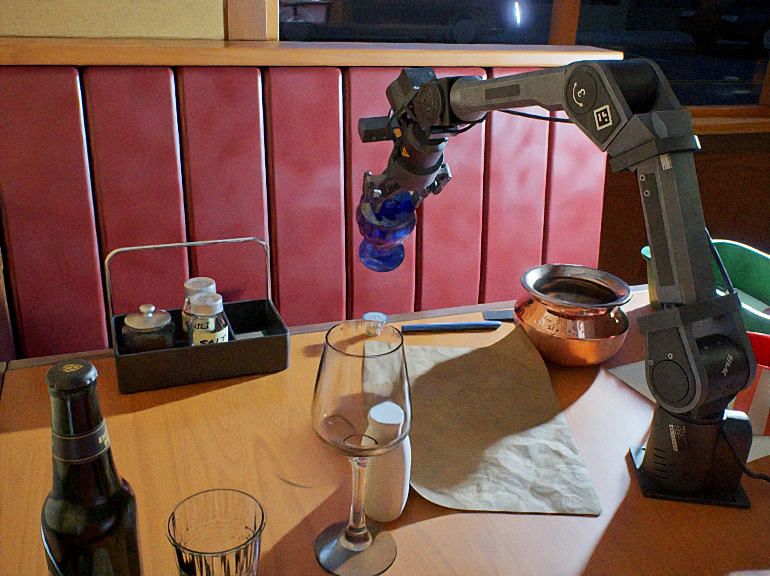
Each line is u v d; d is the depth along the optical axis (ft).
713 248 2.366
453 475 2.398
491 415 2.732
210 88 4.167
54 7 4.285
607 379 3.026
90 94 3.962
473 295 5.144
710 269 2.246
